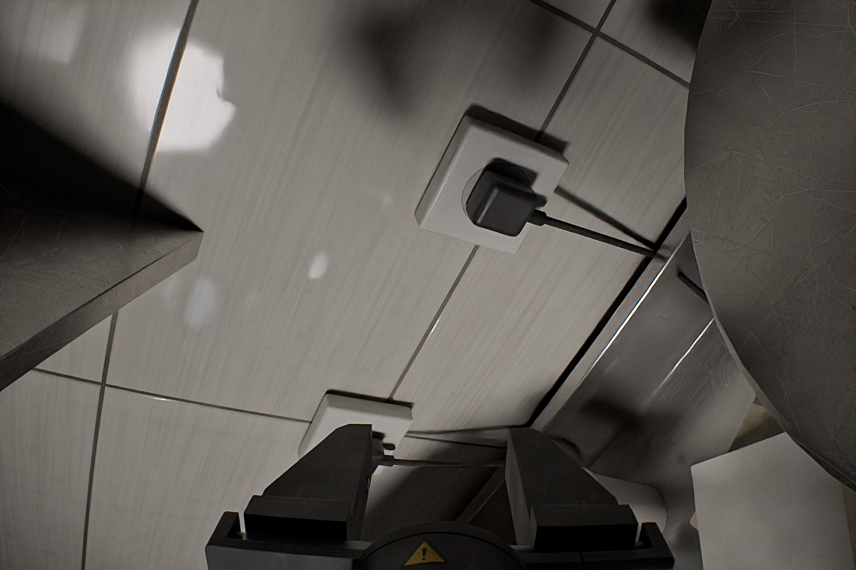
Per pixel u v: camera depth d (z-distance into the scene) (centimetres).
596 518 19.1
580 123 43.9
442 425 60.3
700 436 53.6
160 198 40.2
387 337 52.0
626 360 56.0
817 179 22.0
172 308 45.6
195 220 41.8
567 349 57.8
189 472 57.0
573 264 51.7
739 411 50.4
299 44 36.4
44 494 55.1
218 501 60.5
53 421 49.6
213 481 58.5
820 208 21.7
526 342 56.0
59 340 30.8
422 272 48.8
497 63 39.9
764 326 23.2
